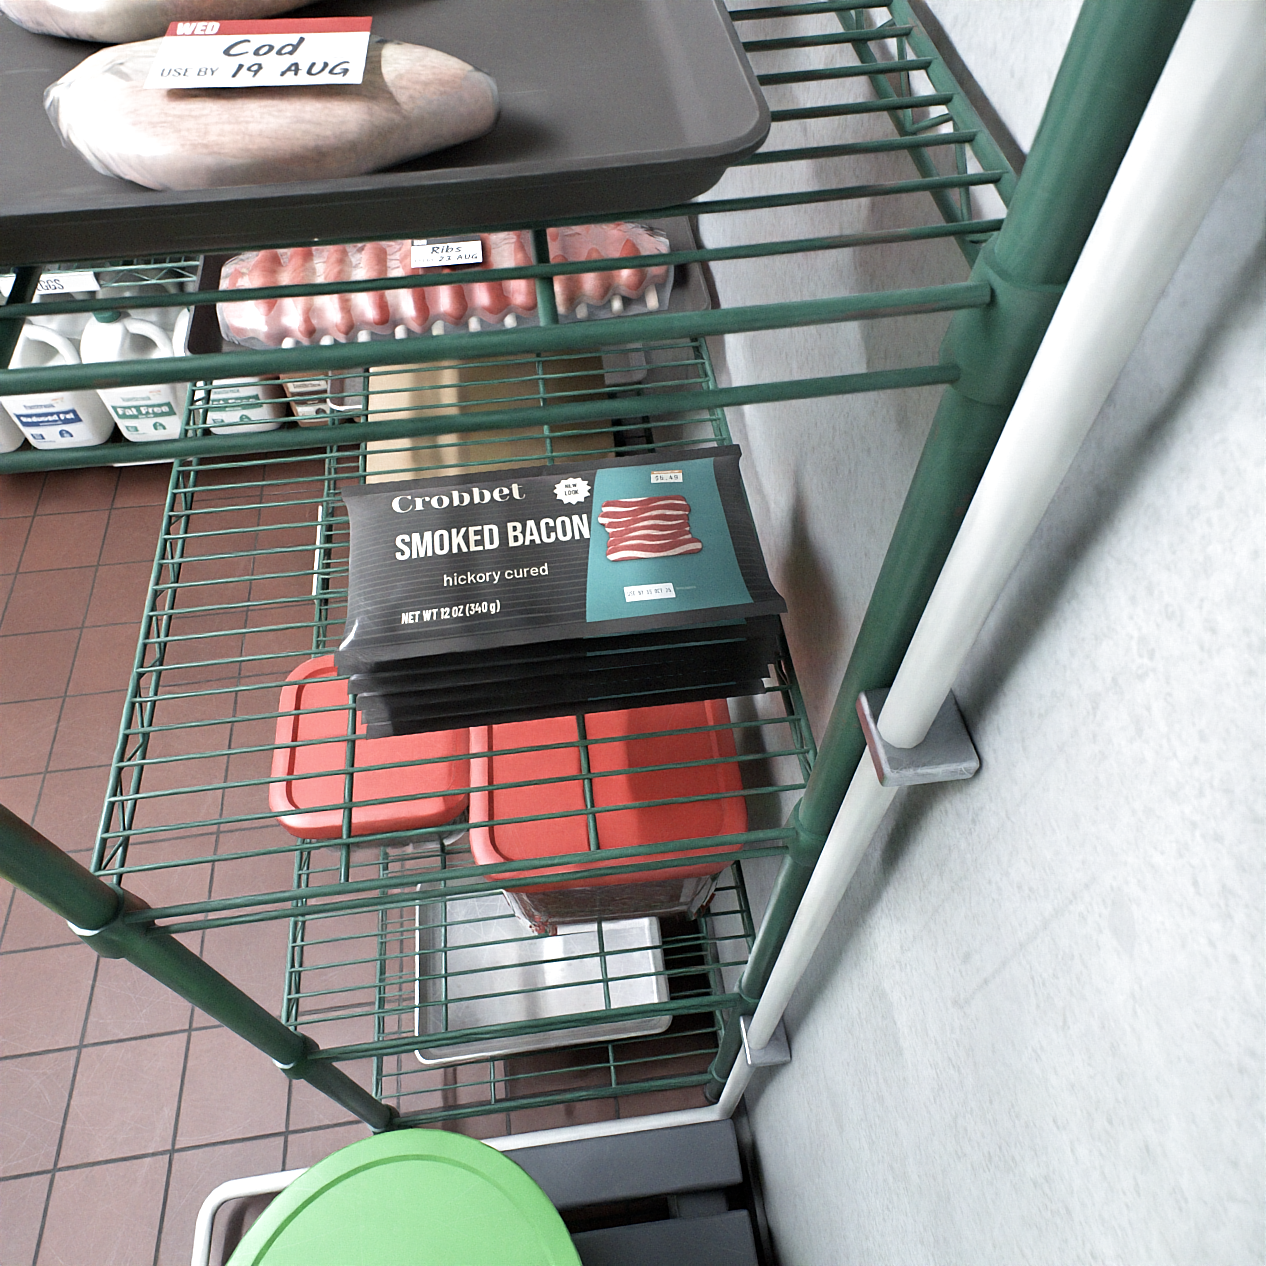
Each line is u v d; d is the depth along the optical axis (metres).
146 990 1.441
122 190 0.300
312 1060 0.886
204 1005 0.694
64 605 1.858
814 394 0.289
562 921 0.909
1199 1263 0.302
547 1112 1.332
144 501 2.010
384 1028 1.400
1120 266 0.223
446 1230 0.781
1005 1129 0.433
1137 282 0.224
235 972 1.452
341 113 0.283
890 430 0.474
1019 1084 0.412
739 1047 1.051
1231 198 0.238
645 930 1.304
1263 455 0.235
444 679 0.574
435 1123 1.329
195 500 2.010
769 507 0.746
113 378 0.256
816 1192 0.864
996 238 0.276
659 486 0.598
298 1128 1.330
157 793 0.603
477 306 0.843
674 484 0.599
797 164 0.584
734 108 0.289
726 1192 1.180
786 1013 0.906
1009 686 0.377
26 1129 1.342
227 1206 1.282
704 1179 1.122
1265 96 0.193
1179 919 0.288
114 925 0.556
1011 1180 0.434
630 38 0.351
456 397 1.163
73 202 0.254
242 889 1.525
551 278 0.282
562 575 0.558
